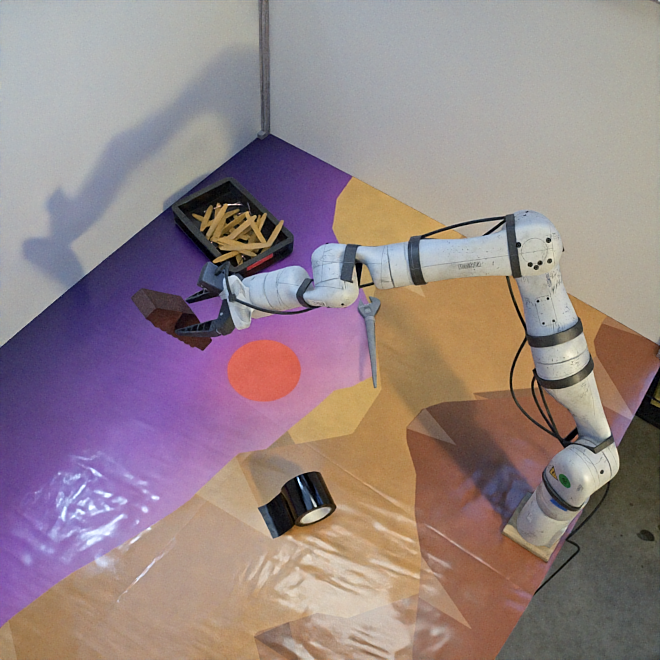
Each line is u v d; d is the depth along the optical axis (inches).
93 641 52.26
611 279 68.93
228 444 62.64
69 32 54.92
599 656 85.91
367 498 60.13
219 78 74.22
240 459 61.85
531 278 46.50
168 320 52.74
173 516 58.58
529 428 64.44
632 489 99.79
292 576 56.02
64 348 67.82
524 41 58.08
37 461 60.88
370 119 75.18
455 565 56.88
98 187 67.82
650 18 49.96
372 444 63.10
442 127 69.92
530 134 64.00
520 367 68.27
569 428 64.52
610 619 88.75
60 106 58.43
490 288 73.82
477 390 66.64
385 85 70.81
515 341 70.03
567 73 57.56
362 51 69.65
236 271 71.09
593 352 69.55
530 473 61.82
